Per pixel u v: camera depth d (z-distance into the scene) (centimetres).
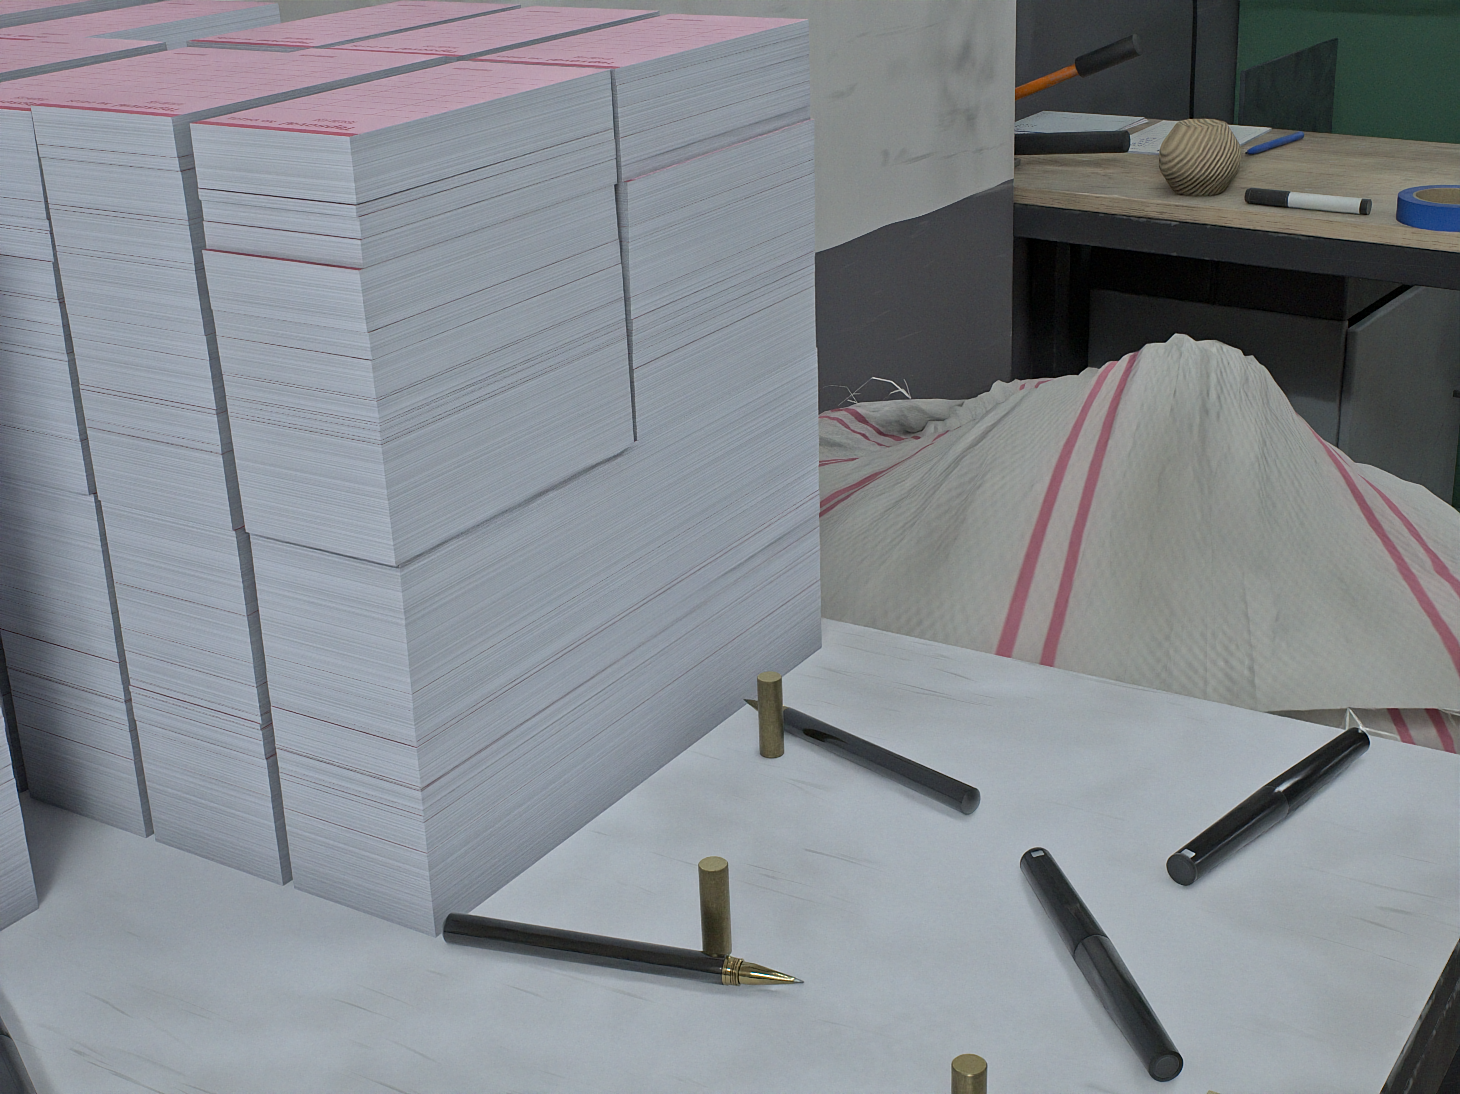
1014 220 235.6
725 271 86.7
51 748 86.8
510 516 76.8
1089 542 126.9
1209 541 126.9
